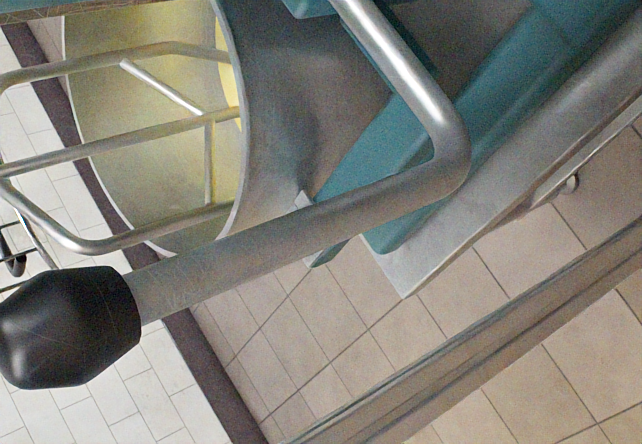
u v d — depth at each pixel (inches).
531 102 26.85
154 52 27.60
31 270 84.47
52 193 91.13
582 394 49.95
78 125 31.15
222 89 35.37
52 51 99.77
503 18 28.41
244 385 85.69
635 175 42.57
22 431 74.43
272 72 22.51
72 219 90.41
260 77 22.23
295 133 23.74
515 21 28.05
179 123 26.10
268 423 84.10
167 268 9.40
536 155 29.13
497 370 23.84
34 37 103.01
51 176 92.38
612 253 29.52
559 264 48.44
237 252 9.96
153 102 33.44
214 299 85.02
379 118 22.16
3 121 93.61
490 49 29.29
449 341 24.64
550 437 53.20
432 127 13.83
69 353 8.07
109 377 81.70
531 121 28.85
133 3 16.86
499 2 28.32
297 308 72.89
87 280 8.49
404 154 21.84
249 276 10.14
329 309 68.99
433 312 58.74
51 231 21.75
